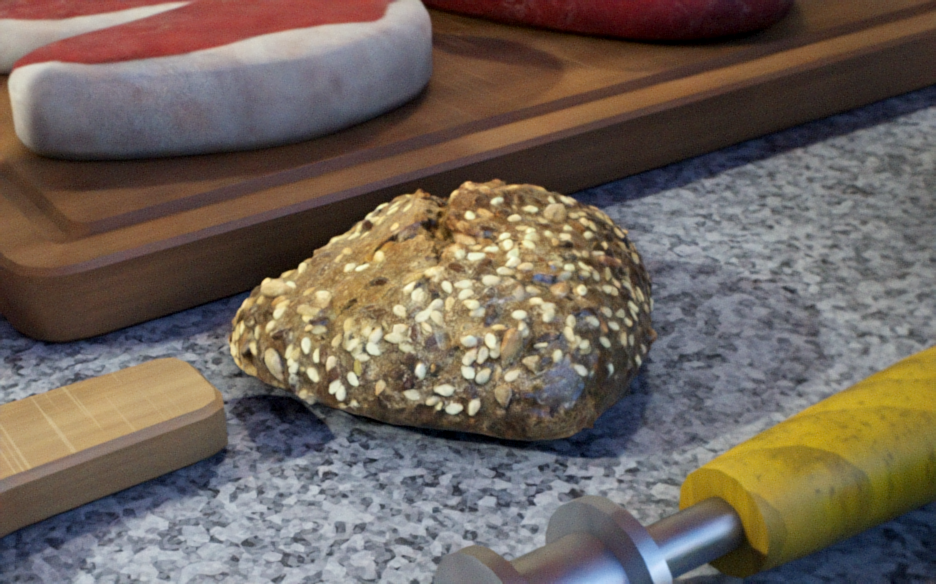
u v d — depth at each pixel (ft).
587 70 1.566
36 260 1.194
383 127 1.438
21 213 1.293
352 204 1.303
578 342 1.002
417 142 1.409
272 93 1.364
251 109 1.367
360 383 1.035
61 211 1.287
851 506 0.852
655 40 1.642
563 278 1.035
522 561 0.789
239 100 1.359
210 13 1.481
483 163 1.363
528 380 0.995
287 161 1.368
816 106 1.588
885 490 0.863
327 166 1.364
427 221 1.100
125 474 1.005
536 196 1.132
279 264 1.293
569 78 1.545
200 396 1.036
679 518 0.839
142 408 1.025
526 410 0.995
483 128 1.442
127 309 1.229
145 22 1.475
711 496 0.864
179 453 1.024
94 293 1.202
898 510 0.887
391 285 1.047
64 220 1.275
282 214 1.267
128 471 1.006
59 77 1.345
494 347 0.996
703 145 1.520
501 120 1.453
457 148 1.375
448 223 1.075
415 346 1.013
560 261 1.047
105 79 1.335
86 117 1.356
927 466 0.877
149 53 1.370
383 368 1.024
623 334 1.039
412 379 1.013
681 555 0.824
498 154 1.369
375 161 1.382
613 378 1.024
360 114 1.434
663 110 1.459
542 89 1.517
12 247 1.221
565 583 0.773
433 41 1.694
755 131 1.554
